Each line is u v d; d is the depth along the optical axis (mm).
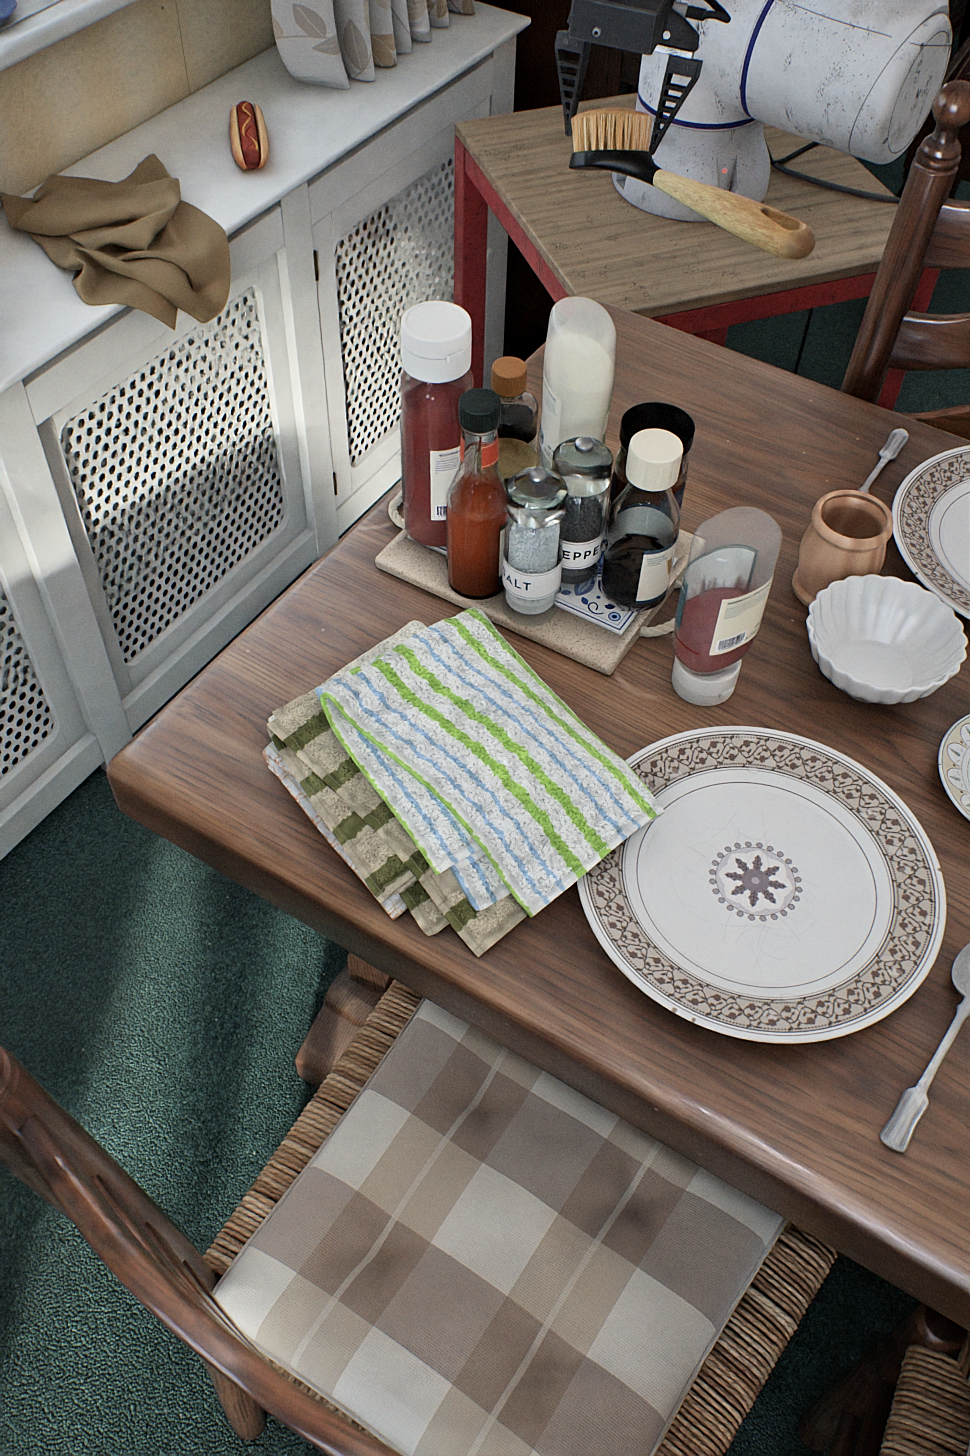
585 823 924
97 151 1690
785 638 1103
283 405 1918
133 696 1902
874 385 1335
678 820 973
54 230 1544
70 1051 1654
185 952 1745
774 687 1069
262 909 1789
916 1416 997
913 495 1190
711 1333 992
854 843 962
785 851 958
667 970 885
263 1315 981
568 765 944
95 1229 585
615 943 892
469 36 1920
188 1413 1399
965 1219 802
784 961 901
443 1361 956
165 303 1529
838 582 1064
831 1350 1452
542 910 933
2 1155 654
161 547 1837
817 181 1657
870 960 896
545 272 1580
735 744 1005
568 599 1108
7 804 1776
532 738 953
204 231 1572
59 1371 1422
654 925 914
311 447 2002
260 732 1029
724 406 1299
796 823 974
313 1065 1591
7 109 1552
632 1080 861
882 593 1076
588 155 1055
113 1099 1615
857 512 1101
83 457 1614
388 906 927
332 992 1590
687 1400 996
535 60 2132
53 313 1466
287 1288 990
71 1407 1400
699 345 1362
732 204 982
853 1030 854
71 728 1824
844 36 1363
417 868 910
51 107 1605
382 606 1117
